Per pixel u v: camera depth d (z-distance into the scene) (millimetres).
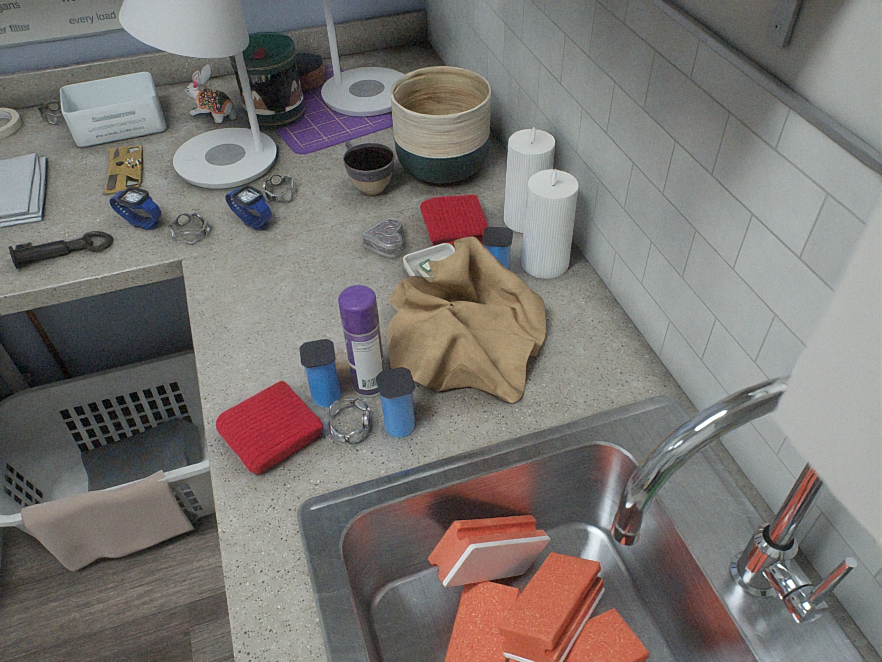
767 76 694
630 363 1024
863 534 724
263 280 1162
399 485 894
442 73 1320
